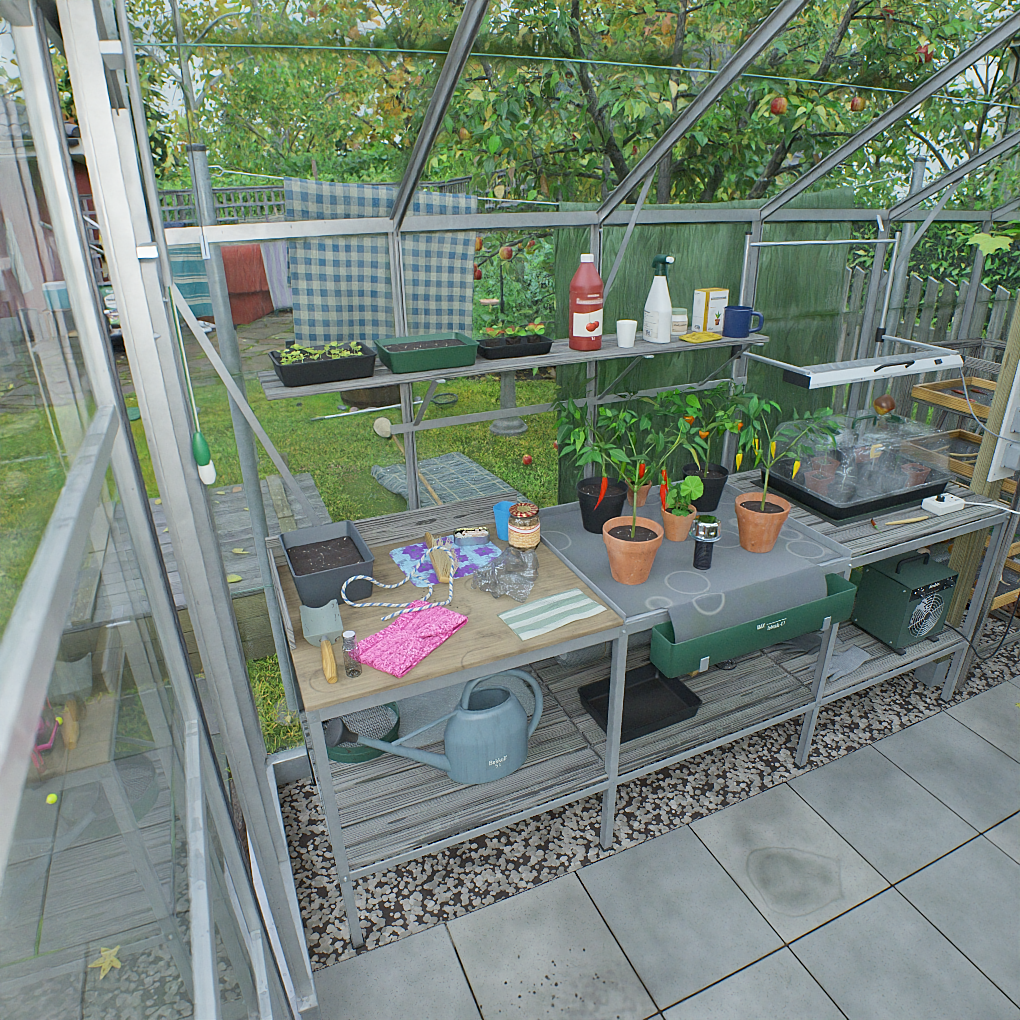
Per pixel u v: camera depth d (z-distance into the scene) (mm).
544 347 1786
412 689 1461
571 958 1676
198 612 1062
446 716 1760
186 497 989
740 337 1975
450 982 1626
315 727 1399
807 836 1985
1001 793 2092
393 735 1946
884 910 1757
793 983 1597
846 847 1944
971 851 1905
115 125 1092
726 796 2134
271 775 2114
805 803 2096
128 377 7384
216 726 2457
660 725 1977
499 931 1746
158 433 941
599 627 1605
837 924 1729
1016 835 1946
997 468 2179
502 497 2087
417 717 2065
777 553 1933
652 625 1679
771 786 2164
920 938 1680
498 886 1866
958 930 1691
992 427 2180
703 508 2177
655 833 2015
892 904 1772
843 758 2260
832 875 1863
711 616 1707
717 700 2113
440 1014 1556
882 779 2170
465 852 1968
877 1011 1524
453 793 1793
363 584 1705
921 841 1948
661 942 1707
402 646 1513
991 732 2338
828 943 1684
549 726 2017
